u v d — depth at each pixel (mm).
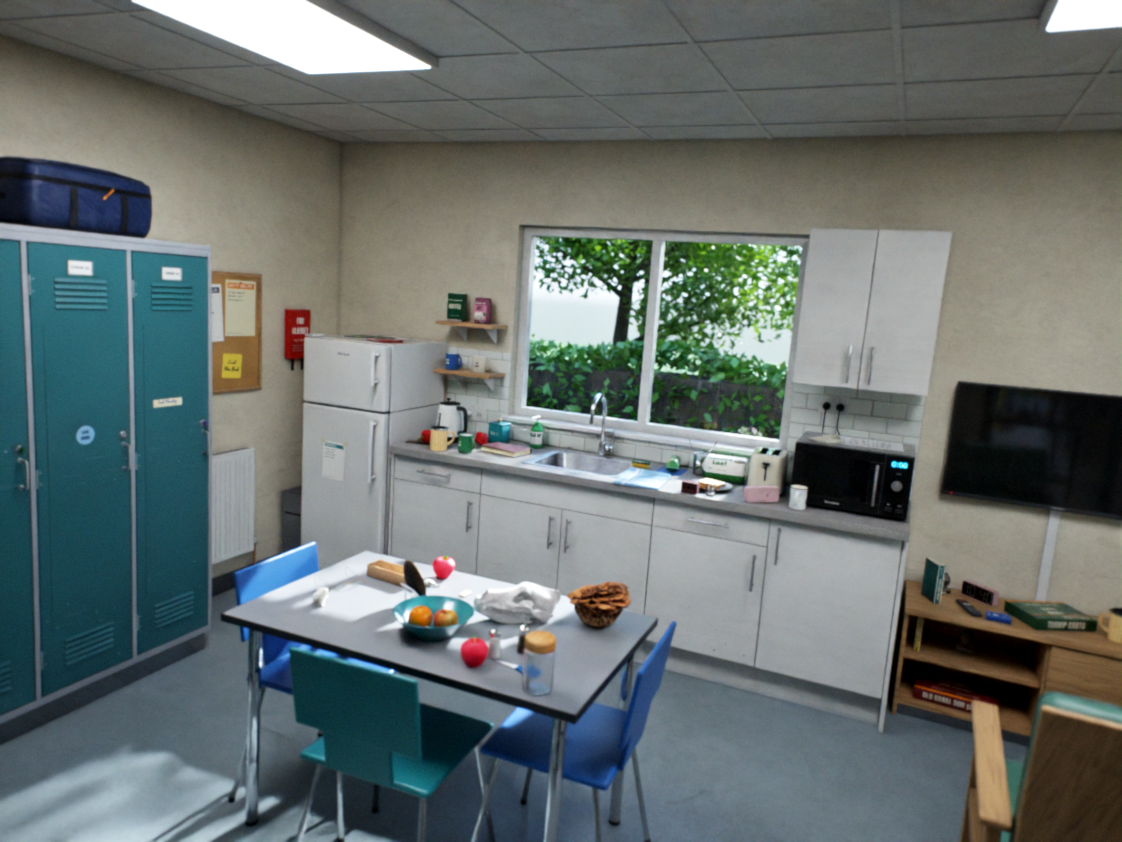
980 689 3694
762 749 3302
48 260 2903
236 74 3450
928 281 3443
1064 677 3362
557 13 2395
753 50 2618
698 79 2996
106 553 3261
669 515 3771
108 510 3244
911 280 3469
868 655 3485
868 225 3815
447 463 4234
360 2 2431
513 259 4578
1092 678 3322
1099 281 3485
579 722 2544
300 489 4949
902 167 3730
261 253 4467
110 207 3204
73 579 3148
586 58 2826
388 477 4419
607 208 4318
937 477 3826
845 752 3329
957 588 3851
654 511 3799
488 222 4614
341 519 4503
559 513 4003
